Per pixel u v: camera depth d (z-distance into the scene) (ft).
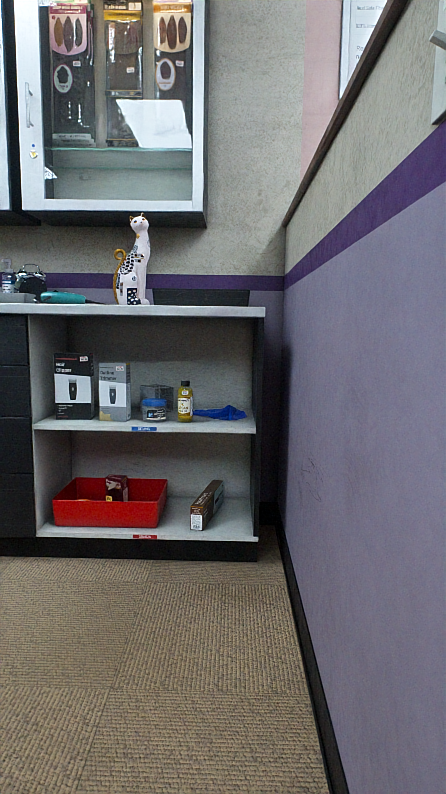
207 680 4.016
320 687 3.520
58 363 5.873
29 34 5.485
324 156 3.812
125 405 5.874
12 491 5.730
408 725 1.844
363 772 2.434
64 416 5.964
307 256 4.608
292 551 5.323
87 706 3.725
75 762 3.249
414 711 1.788
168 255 6.706
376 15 6.235
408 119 1.959
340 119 3.142
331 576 3.276
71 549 6.056
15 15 5.462
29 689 3.888
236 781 3.131
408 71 1.969
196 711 3.692
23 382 5.553
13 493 5.733
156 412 5.844
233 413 6.281
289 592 5.288
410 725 1.824
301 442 4.786
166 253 6.703
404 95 2.011
